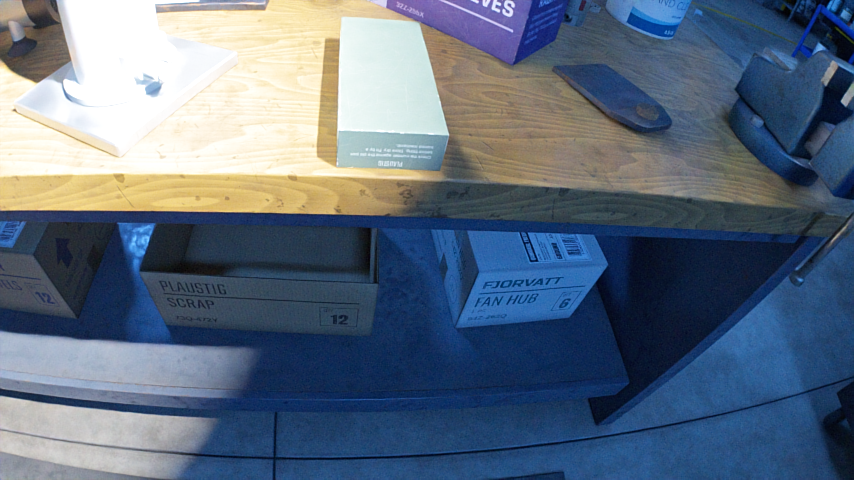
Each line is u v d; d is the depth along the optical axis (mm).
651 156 491
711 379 1321
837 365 1421
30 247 750
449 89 506
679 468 1121
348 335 1023
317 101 457
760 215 491
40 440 910
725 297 764
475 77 533
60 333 893
